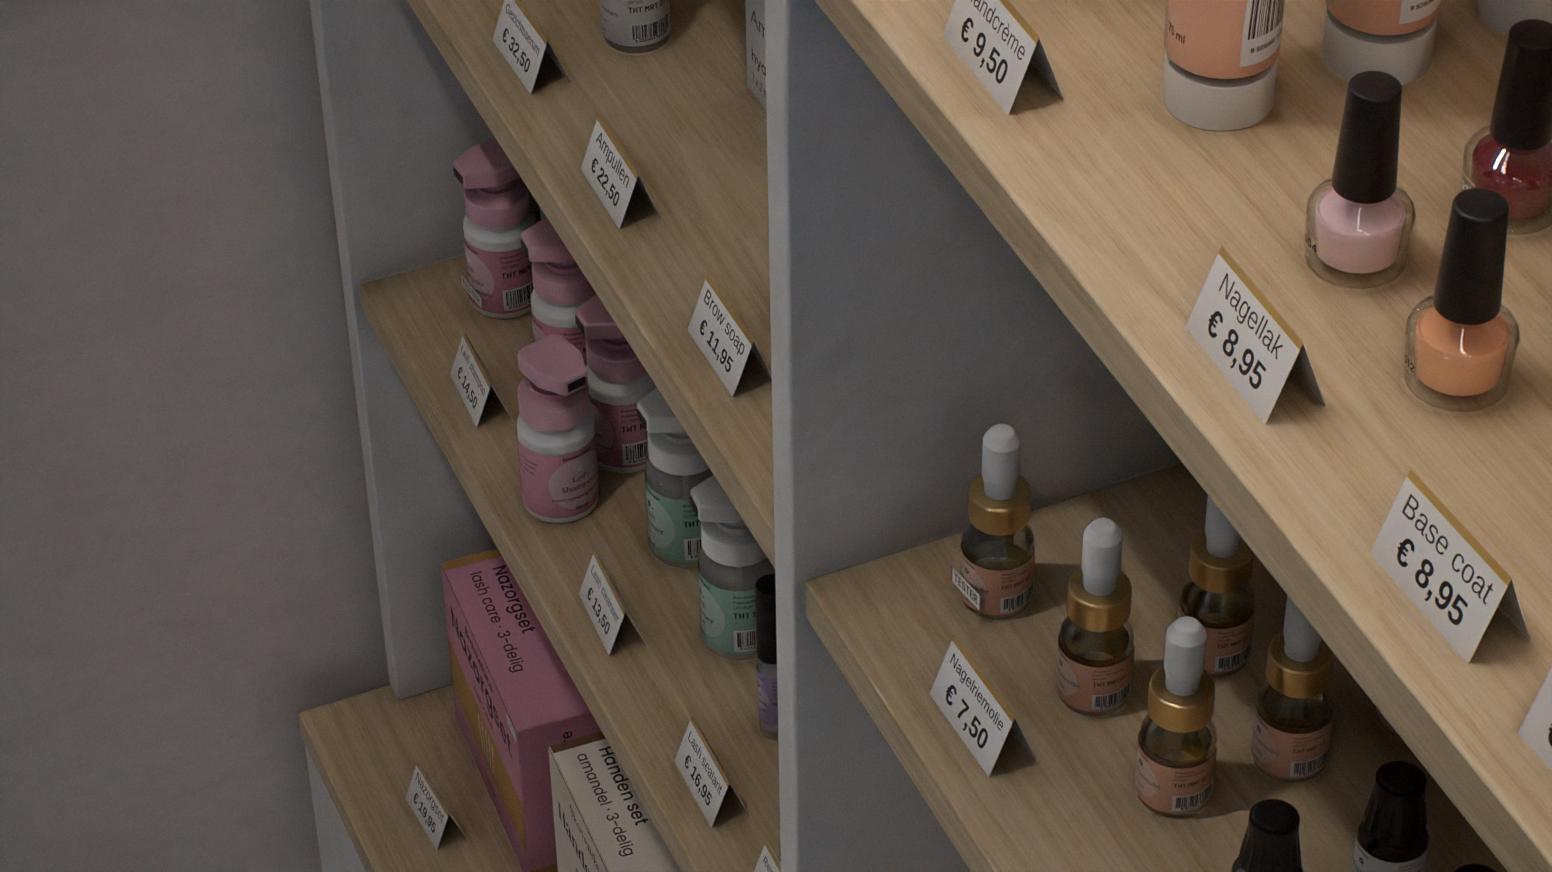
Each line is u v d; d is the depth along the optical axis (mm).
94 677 2234
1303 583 1014
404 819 2210
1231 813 1346
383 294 2059
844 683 1491
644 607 1867
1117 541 1336
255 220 2072
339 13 1949
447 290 2061
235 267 2086
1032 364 1421
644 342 1559
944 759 1369
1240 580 1369
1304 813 1346
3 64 1941
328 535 2241
